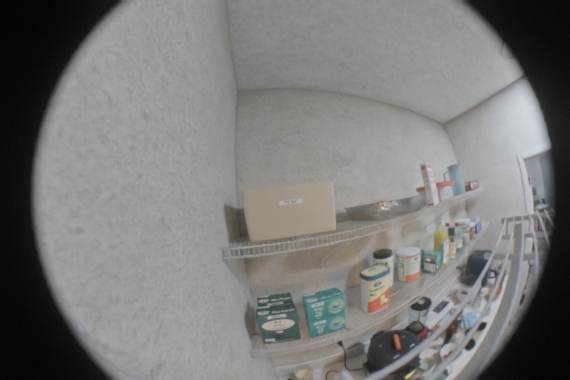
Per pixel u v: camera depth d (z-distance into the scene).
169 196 0.163
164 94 0.130
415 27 0.271
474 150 0.831
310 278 0.662
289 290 0.637
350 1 0.243
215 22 0.215
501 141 0.469
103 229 0.054
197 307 0.164
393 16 0.261
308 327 0.378
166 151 0.157
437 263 0.500
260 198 0.415
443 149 1.044
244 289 0.502
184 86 0.179
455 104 0.761
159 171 0.142
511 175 0.415
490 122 0.539
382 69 0.628
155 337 0.062
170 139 0.164
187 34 0.127
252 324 0.458
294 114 0.790
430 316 0.602
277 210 0.419
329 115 0.829
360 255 0.719
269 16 0.331
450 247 0.555
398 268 0.605
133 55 0.051
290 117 0.783
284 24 0.380
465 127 0.873
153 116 0.118
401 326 0.663
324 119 0.817
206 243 0.268
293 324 0.364
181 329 0.106
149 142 0.119
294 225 0.423
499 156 0.531
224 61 0.403
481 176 0.792
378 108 0.927
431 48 0.354
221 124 0.451
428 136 1.012
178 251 0.164
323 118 0.817
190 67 0.181
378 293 0.430
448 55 0.336
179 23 0.090
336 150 0.792
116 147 0.070
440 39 0.263
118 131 0.069
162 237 0.135
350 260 0.707
